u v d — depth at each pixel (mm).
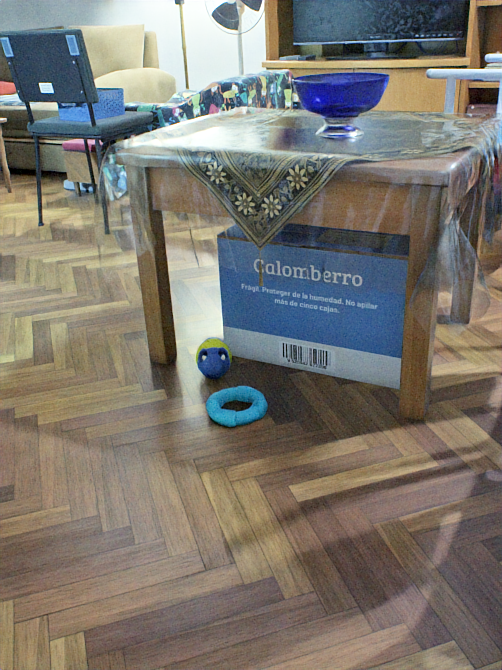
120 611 1101
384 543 1214
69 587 1152
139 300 2312
